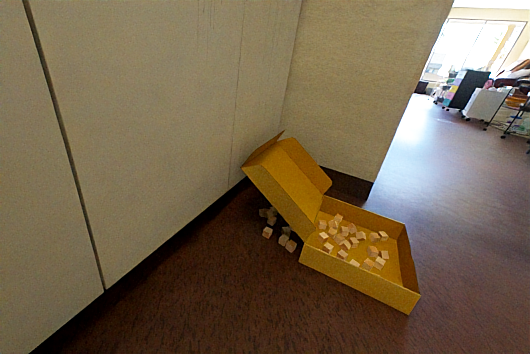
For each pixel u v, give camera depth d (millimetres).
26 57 250
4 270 294
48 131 287
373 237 819
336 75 960
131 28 339
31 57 254
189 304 545
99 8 296
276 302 578
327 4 888
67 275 370
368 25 852
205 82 528
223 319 525
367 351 508
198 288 584
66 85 289
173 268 626
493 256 851
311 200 844
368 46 875
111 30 316
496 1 6503
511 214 1154
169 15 389
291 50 960
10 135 258
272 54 805
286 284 628
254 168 661
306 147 1135
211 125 604
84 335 467
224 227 796
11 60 242
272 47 787
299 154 916
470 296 678
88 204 363
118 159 386
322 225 846
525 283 755
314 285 637
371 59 885
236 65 621
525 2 6271
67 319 397
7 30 233
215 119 612
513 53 7207
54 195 316
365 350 509
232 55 590
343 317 567
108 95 339
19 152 269
